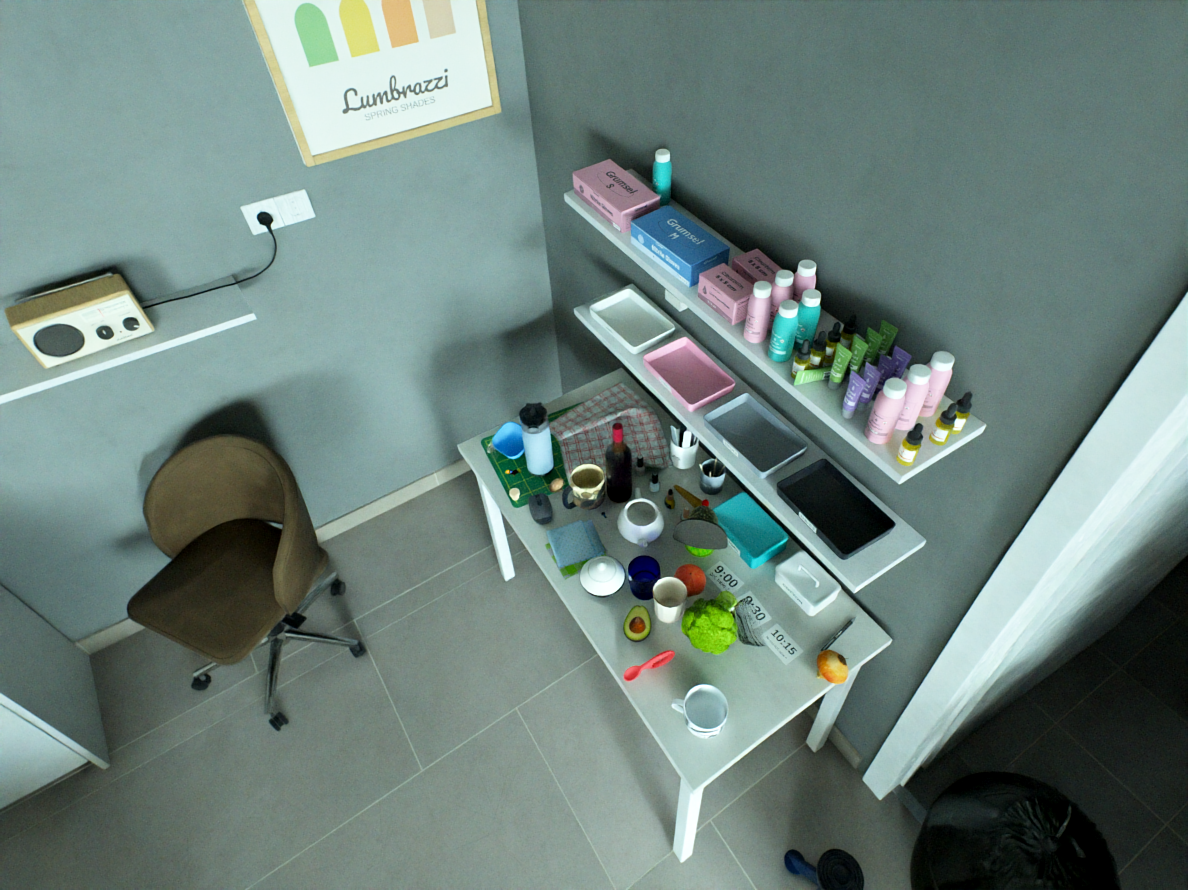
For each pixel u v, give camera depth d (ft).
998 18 3.456
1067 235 3.591
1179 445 3.947
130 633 8.982
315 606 9.183
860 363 4.574
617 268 7.558
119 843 7.558
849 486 5.590
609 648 6.091
